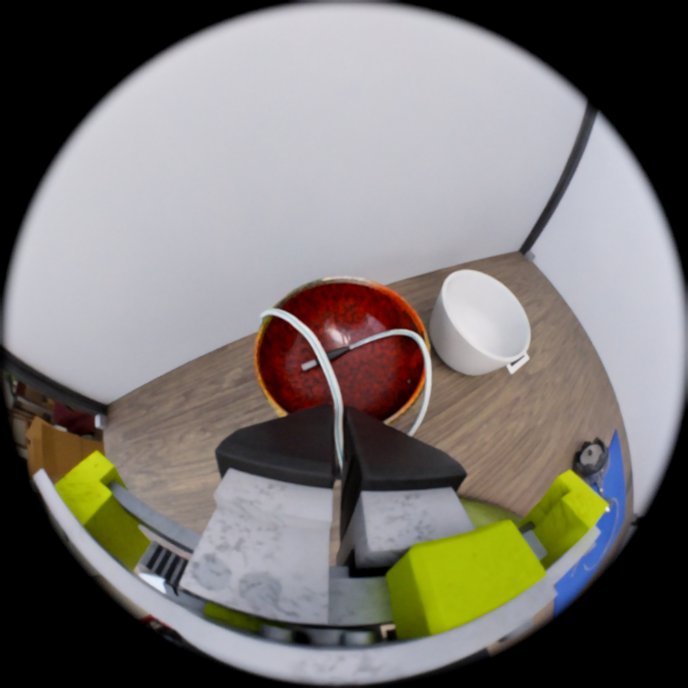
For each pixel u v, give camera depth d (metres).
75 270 0.052
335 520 0.140
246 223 0.121
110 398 0.168
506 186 0.162
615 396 0.161
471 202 0.178
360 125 0.085
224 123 0.055
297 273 0.185
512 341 0.171
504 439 0.166
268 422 0.055
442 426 0.179
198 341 0.193
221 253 0.130
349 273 0.216
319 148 0.093
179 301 0.142
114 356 0.132
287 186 0.110
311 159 0.099
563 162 0.113
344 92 0.060
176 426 0.173
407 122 0.087
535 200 0.197
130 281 0.097
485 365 0.149
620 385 0.150
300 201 0.125
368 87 0.058
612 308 0.156
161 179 0.061
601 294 0.176
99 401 0.155
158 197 0.069
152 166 0.051
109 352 0.124
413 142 0.103
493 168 0.135
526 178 0.151
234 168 0.083
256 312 0.204
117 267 0.081
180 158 0.058
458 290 0.204
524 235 0.287
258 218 0.122
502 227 0.241
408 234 0.197
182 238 0.102
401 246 0.210
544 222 0.237
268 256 0.155
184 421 0.177
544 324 0.239
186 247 0.109
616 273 0.126
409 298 0.253
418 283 0.266
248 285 0.170
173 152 0.052
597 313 0.196
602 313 0.184
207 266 0.132
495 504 0.133
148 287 0.112
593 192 0.101
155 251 0.096
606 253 0.135
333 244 0.173
